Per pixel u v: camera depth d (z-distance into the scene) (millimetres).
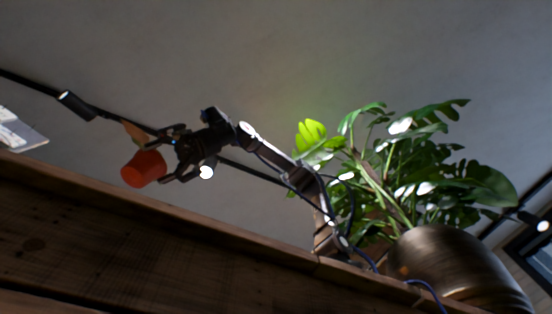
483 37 1602
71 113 1787
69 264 284
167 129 556
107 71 1658
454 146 1251
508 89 1762
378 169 1666
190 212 388
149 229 366
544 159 2037
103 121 1819
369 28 1566
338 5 1505
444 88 1751
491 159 2028
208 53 1617
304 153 1643
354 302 426
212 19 1527
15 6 1478
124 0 1473
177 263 342
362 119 1848
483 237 2411
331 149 1650
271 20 1536
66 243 301
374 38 1593
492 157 2020
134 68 1652
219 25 1543
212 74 1679
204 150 602
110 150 1929
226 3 1490
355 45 1611
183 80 1694
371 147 1957
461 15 1542
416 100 1788
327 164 2022
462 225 1088
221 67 1659
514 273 2279
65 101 1525
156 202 375
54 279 266
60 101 1519
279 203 2200
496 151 1994
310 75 1693
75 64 1634
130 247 331
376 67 1677
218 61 1641
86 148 1917
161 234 368
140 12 1503
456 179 1101
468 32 1587
